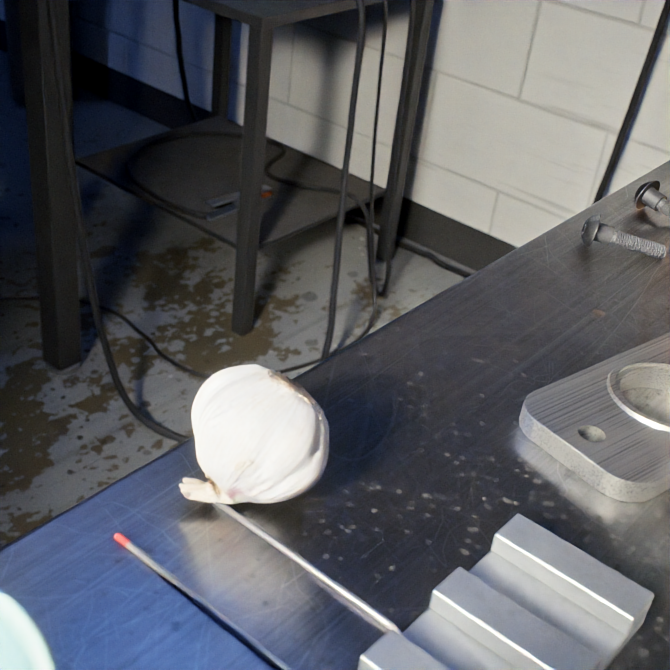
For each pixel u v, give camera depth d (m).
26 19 1.458
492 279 0.495
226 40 2.340
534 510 0.358
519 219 2.144
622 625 0.305
